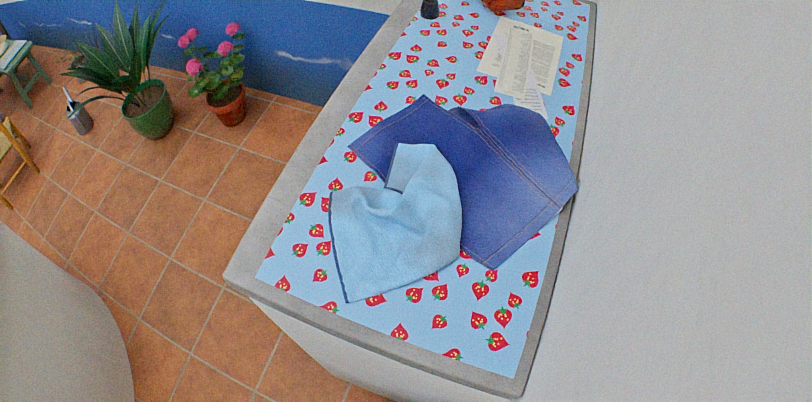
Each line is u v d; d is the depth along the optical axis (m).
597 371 0.305
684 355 0.185
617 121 0.506
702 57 0.256
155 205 1.714
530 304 0.565
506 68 0.782
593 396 0.290
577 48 0.833
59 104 2.085
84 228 1.645
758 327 0.127
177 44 1.928
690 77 0.278
